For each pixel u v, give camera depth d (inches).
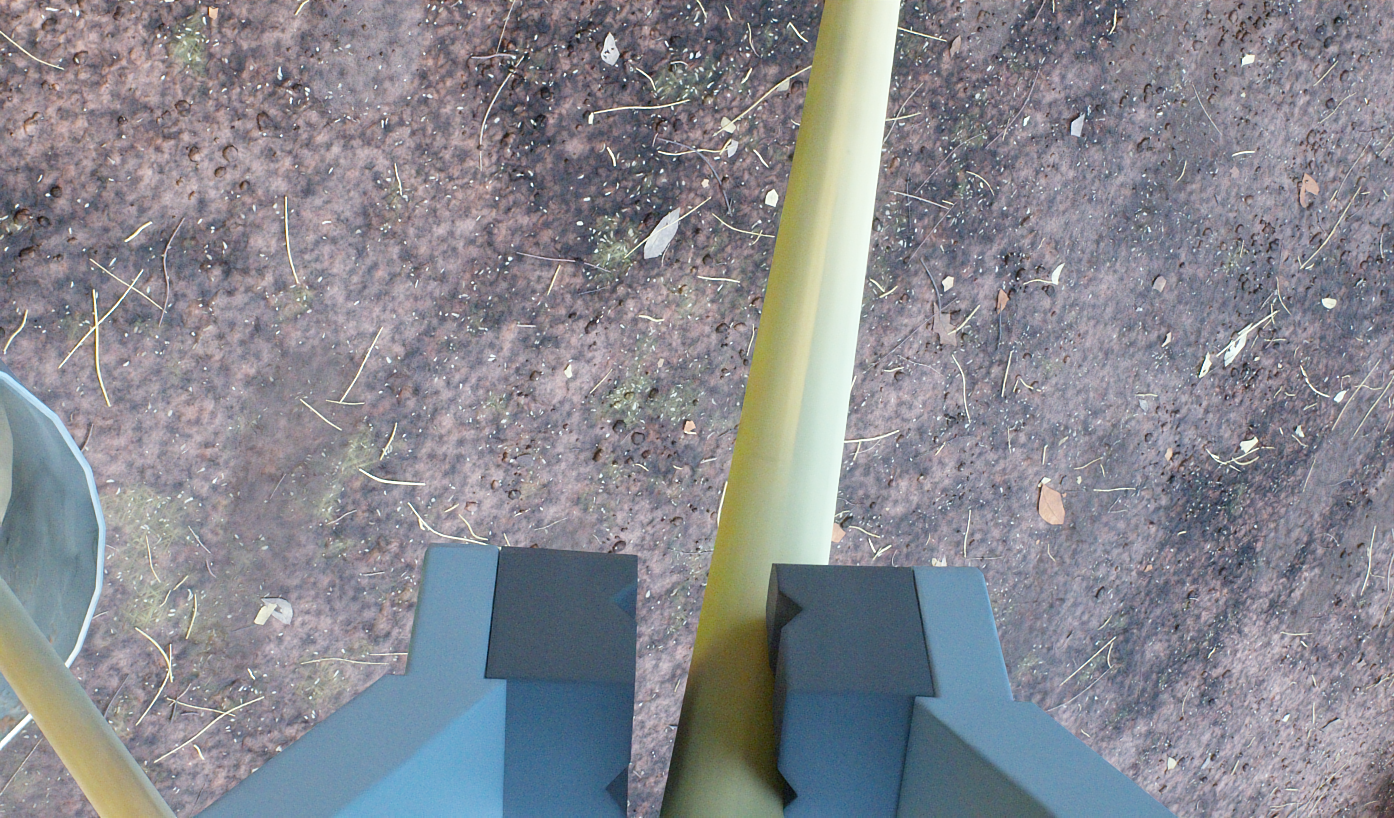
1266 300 85.40
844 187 8.19
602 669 5.26
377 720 4.98
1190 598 91.45
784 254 7.83
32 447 16.28
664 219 65.04
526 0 58.76
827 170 8.28
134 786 12.62
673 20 62.05
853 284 7.68
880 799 5.43
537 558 5.65
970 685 5.30
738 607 6.04
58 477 15.87
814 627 5.48
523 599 5.49
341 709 5.01
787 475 6.56
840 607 5.56
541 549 5.75
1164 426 84.88
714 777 5.46
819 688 5.26
